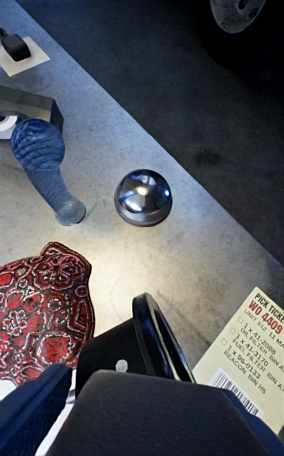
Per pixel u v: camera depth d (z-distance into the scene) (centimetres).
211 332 25.6
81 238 28.7
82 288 25.4
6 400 6.6
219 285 27.6
